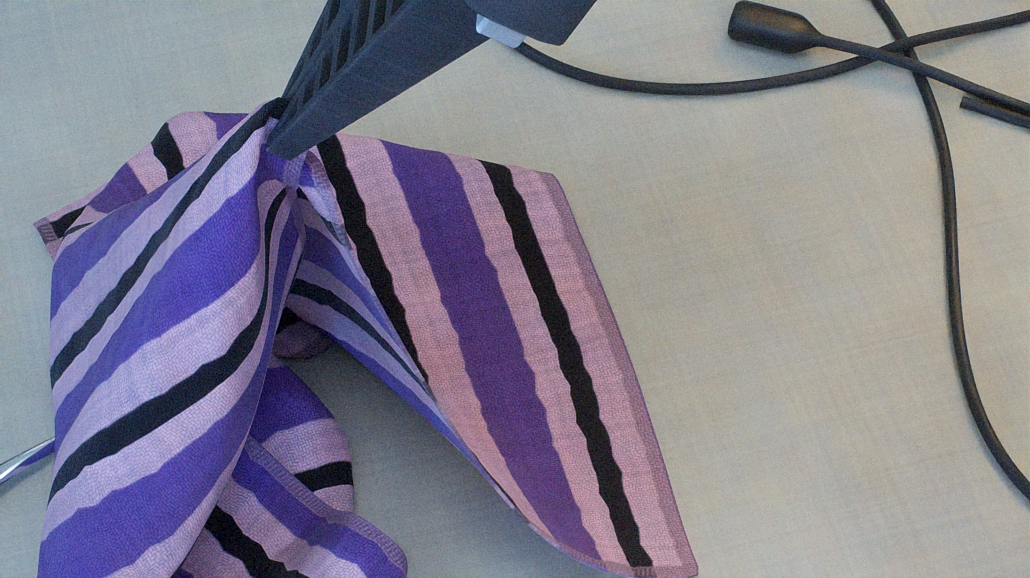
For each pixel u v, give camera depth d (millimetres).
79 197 794
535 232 781
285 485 711
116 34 838
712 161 805
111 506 645
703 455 734
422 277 771
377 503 722
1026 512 722
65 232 752
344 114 571
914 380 751
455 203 782
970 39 839
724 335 761
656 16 845
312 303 726
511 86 824
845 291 772
